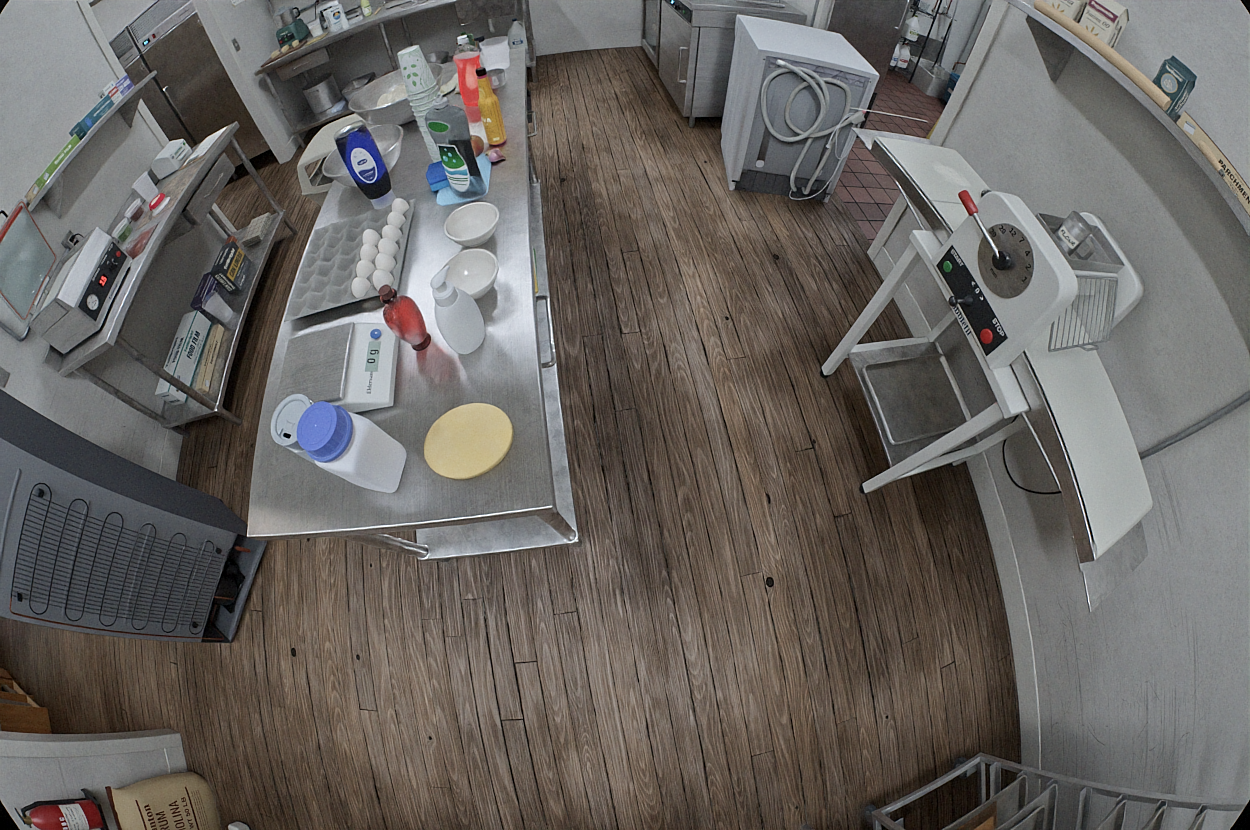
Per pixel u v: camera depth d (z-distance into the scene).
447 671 1.276
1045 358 0.747
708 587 1.407
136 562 0.764
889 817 0.890
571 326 1.847
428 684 1.252
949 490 1.515
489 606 1.380
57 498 0.473
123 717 0.900
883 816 0.856
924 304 1.715
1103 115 0.550
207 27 1.318
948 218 0.933
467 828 1.013
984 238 0.728
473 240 0.796
